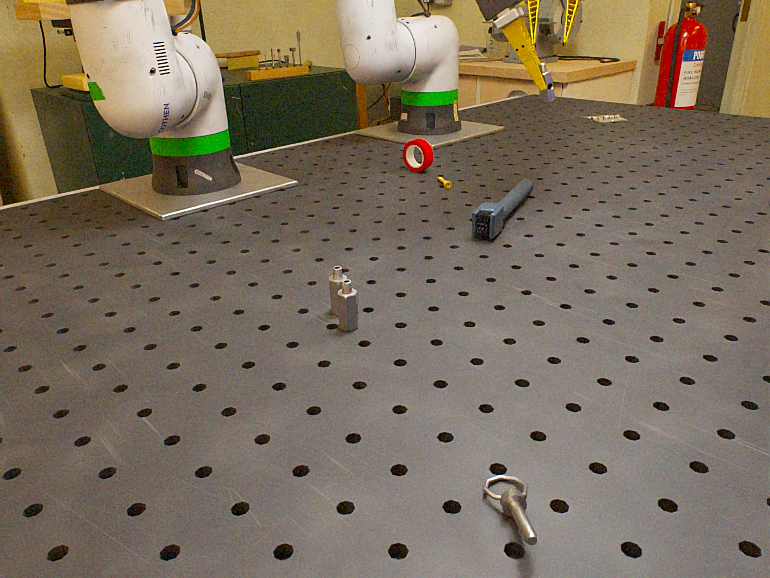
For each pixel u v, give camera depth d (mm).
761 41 3016
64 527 402
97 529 400
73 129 1985
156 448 470
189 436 482
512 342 604
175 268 785
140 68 806
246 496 422
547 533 386
